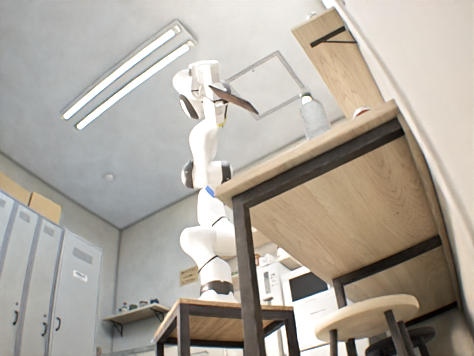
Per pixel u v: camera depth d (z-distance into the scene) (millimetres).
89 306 2707
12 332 2002
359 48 1280
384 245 1164
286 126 3196
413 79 428
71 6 2169
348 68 1362
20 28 2209
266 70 2751
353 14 753
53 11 2169
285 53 2647
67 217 3544
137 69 2574
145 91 2795
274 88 2884
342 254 1175
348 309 830
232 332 1306
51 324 2316
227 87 1357
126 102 2853
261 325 695
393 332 783
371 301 817
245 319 698
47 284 2454
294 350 1079
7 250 2266
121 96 2803
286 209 955
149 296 3361
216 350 2040
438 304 1810
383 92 1260
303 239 1077
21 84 2571
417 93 454
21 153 3125
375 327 936
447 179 506
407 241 1165
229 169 1634
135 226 4041
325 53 1306
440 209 973
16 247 2348
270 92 2911
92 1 2171
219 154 3386
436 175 542
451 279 1520
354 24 814
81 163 3310
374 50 732
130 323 3307
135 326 3251
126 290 3587
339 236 1085
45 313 2317
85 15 2241
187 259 3336
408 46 343
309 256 1161
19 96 2652
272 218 980
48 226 2700
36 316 2237
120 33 2392
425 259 1301
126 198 3747
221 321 1201
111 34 2387
